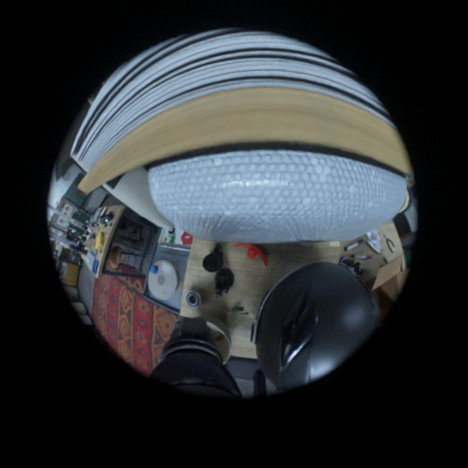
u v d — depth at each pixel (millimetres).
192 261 385
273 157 97
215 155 108
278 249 359
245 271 342
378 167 68
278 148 95
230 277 330
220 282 320
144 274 1224
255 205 120
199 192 124
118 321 785
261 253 334
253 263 351
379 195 76
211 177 112
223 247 397
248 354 189
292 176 99
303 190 100
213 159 111
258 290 304
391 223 256
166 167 120
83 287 1068
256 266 344
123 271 1265
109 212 956
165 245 576
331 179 90
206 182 118
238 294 307
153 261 536
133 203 193
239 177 110
